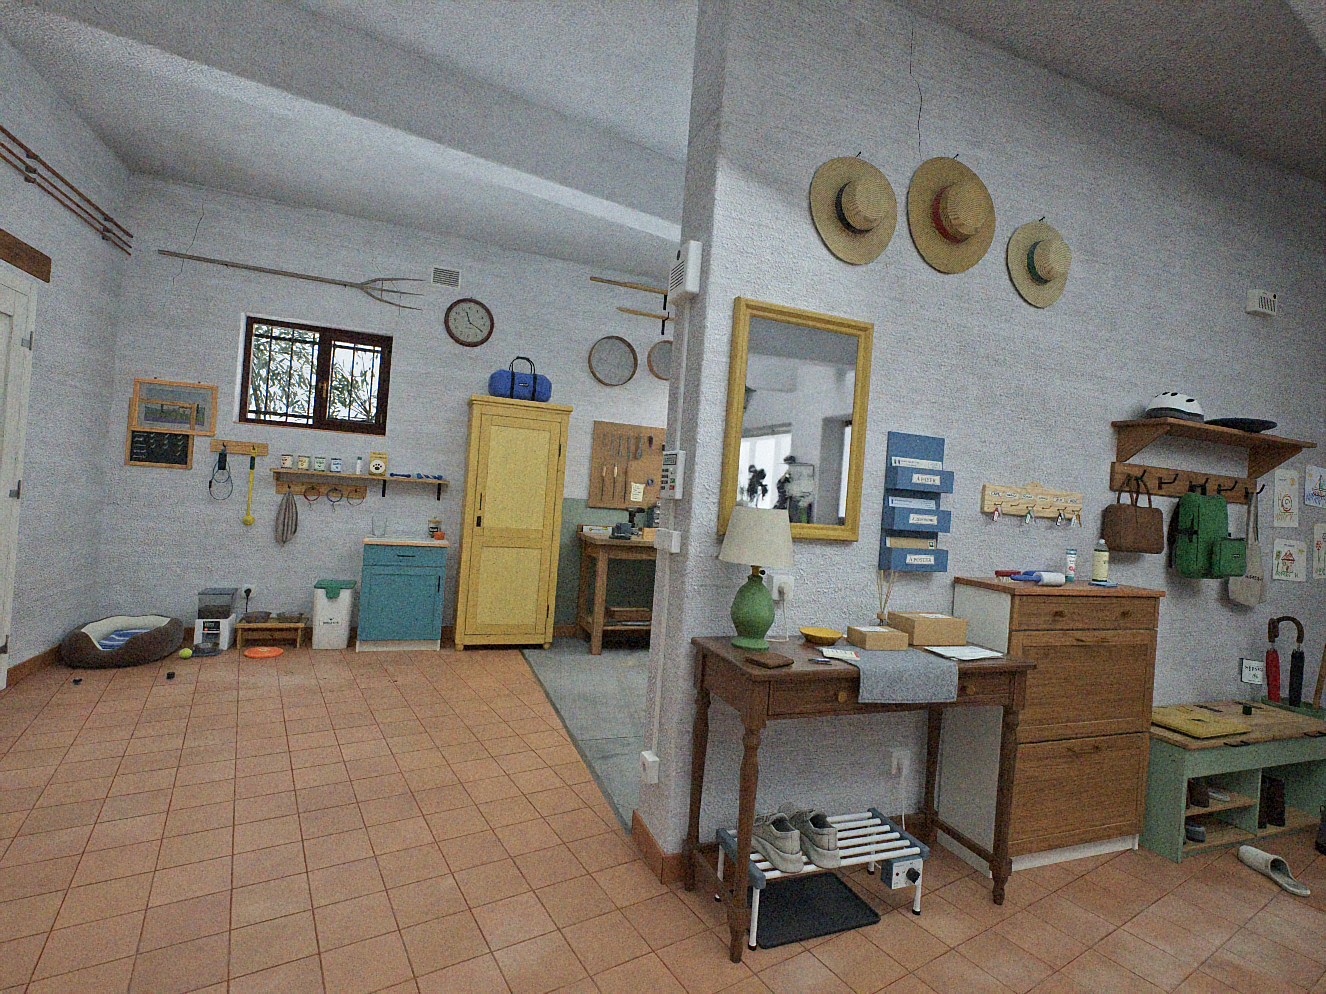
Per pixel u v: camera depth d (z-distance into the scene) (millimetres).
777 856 1867
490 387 4887
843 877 2213
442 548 4671
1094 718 2430
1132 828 2518
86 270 3847
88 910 1782
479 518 4737
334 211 4720
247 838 2179
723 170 2128
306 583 4724
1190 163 2991
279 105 2735
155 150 3981
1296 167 3245
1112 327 2824
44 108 3323
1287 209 3275
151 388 4354
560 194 3374
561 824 2420
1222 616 3155
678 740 2115
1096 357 2792
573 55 2811
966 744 2406
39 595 3618
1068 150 2702
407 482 4958
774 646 2048
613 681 4264
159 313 4369
